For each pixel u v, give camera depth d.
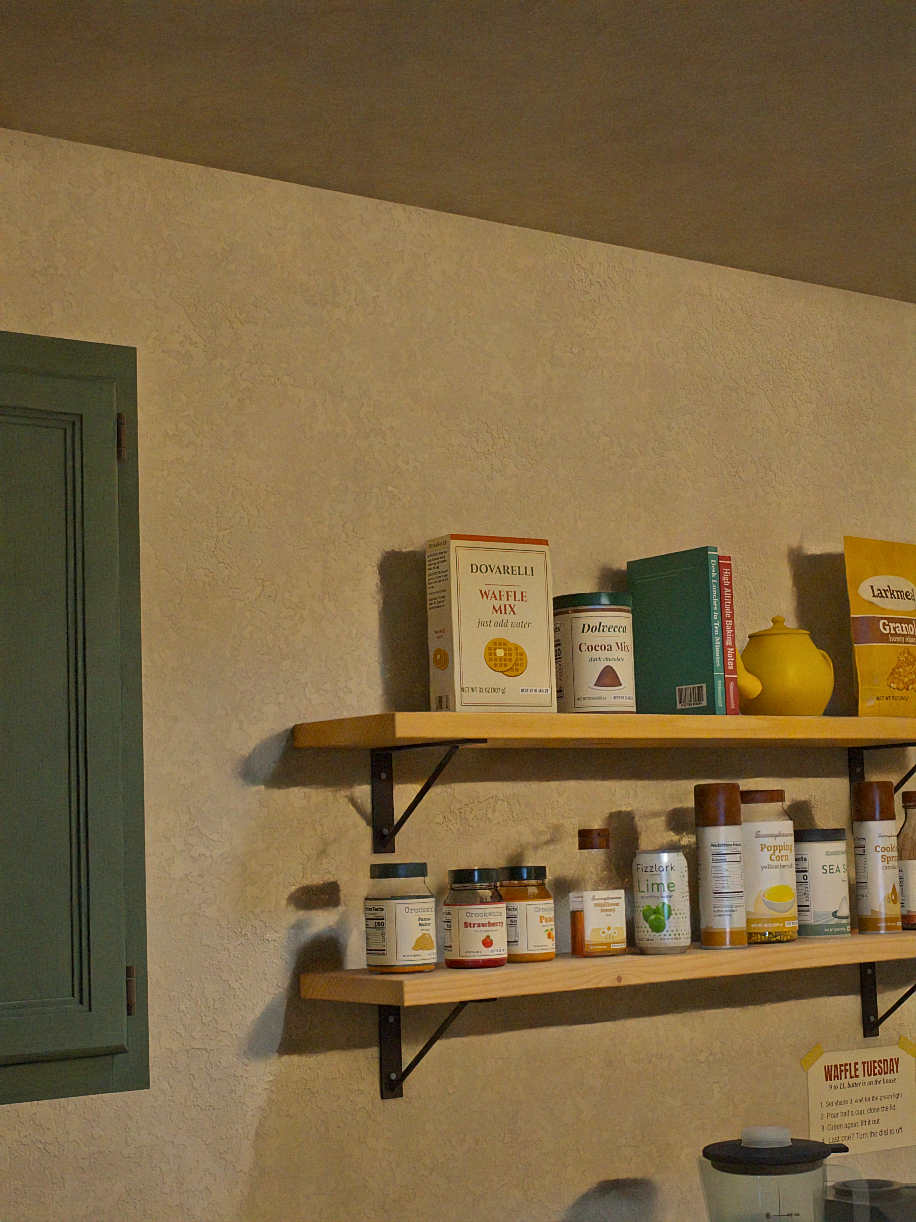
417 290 2.480
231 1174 2.190
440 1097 2.364
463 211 2.519
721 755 2.695
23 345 1.819
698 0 1.901
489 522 2.506
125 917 1.814
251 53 1.991
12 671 1.765
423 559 2.439
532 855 2.486
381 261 2.453
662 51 2.023
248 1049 2.220
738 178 2.427
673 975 2.328
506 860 2.462
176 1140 2.156
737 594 2.747
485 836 2.447
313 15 1.905
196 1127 2.172
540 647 2.387
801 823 2.770
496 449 2.526
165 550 2.230
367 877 2.339
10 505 1.782
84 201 2.220
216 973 2.208
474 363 2.521
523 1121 2.432
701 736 2.397
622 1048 2.536
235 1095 2.204
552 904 2.338
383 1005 2.325
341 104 2.139
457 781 2.431
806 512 2.847
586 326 2.639
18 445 1.793
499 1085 2.417
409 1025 2.350
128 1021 1.804
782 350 2.856
